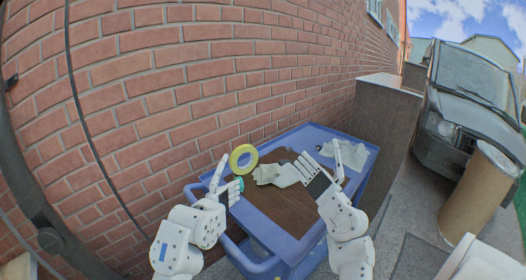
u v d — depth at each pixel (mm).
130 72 428
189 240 286
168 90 552
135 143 523
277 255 404
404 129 784
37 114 213
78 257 295
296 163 558
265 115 951
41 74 188
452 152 1180
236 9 594
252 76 792
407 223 1241
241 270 948
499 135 684
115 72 391
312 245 423
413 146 1827
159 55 477
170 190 685
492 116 828
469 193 759
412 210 1357
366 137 978
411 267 864
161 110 555
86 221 413
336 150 482
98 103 381
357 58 1673
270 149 916
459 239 781
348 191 632
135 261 622
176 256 251
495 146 711
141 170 564
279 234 492
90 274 326
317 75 1186
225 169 773
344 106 1775
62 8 157
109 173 468
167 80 532
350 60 1533
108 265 503
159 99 536
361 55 1734
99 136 415
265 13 695
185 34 508
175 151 650
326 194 447
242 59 718
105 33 315
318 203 455
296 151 895
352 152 859
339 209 362
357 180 683
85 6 219
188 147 688
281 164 755
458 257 72
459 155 1108
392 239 1141
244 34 673
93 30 280
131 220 576
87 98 347
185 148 679
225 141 821
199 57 582
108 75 377
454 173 1189
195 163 738
